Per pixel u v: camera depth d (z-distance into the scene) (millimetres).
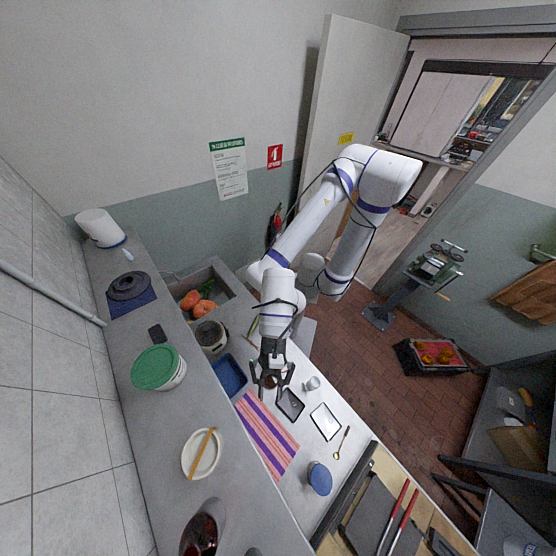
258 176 1336
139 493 364
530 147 1077
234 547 334
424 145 3175
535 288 1265
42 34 542
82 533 246
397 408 1625
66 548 224
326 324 2121
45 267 498
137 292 664
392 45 1158
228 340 1061
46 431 276
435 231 1626
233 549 333
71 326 460
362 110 1348
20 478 221
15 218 499
